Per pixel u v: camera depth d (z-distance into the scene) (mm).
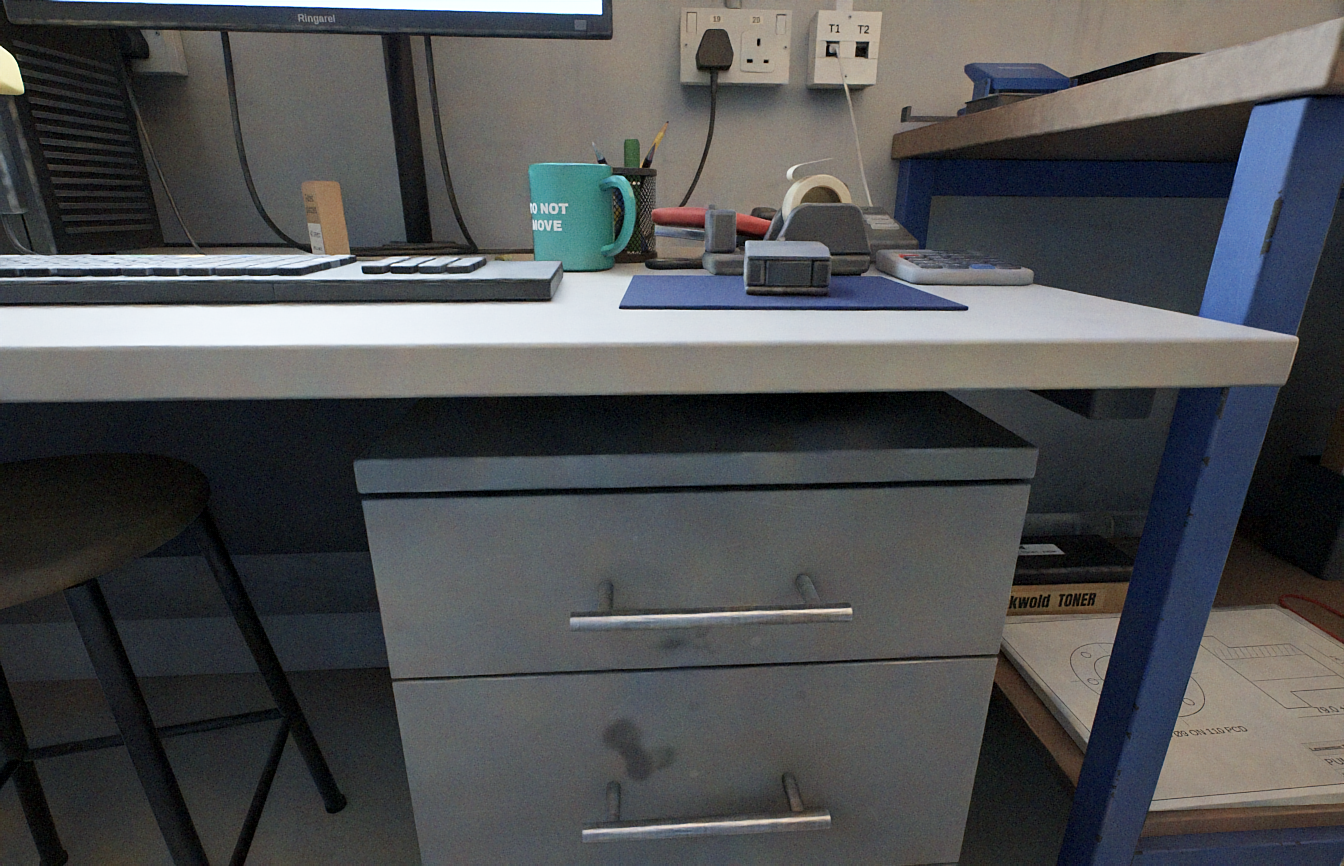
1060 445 1201
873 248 752
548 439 441
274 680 844
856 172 1024
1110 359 351
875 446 432
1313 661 819
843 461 425
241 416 964
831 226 618
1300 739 698
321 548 1040
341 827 937
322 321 381
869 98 991
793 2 943
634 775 498
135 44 846
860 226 622
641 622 403
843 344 339
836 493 432
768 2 941
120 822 943
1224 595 984
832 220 617
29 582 502
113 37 671
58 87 695
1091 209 1067
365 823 944
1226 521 496
